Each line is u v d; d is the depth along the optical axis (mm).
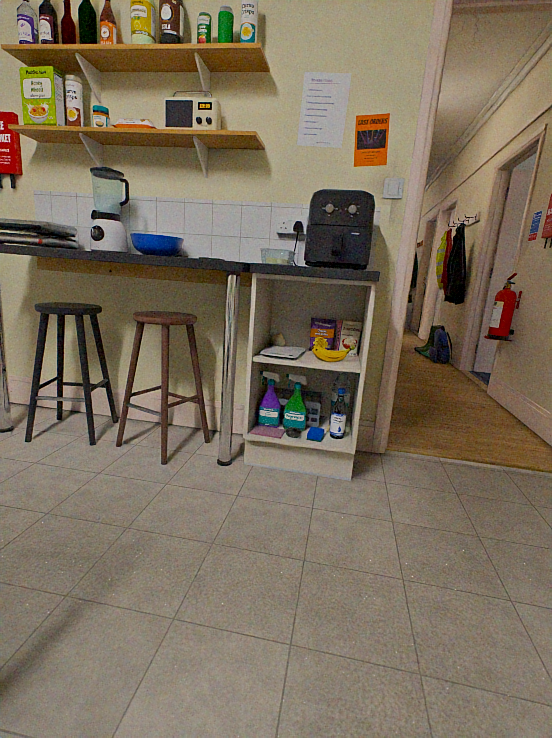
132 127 1882
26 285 2307
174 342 2221
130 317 2235
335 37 1778
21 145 2136
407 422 2636
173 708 834
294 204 1947
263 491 1672
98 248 1882
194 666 923
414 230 1876
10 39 2030
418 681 929
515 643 1049
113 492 1587
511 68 3638
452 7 1722
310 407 1936
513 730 845
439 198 6679
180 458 1907
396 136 1817
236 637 1001
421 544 1410
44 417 2279
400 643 1020
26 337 2380
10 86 2080
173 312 2011
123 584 1140
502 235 4064
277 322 2073
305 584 1187
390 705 872
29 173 2161
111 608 1059
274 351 1812
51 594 1091
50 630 987
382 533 1454
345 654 979
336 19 1764
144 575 1177
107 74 1982
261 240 2011
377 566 1285
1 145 2114
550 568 1343
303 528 1448
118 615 1040
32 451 1874
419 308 7869
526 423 2754
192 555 1272
